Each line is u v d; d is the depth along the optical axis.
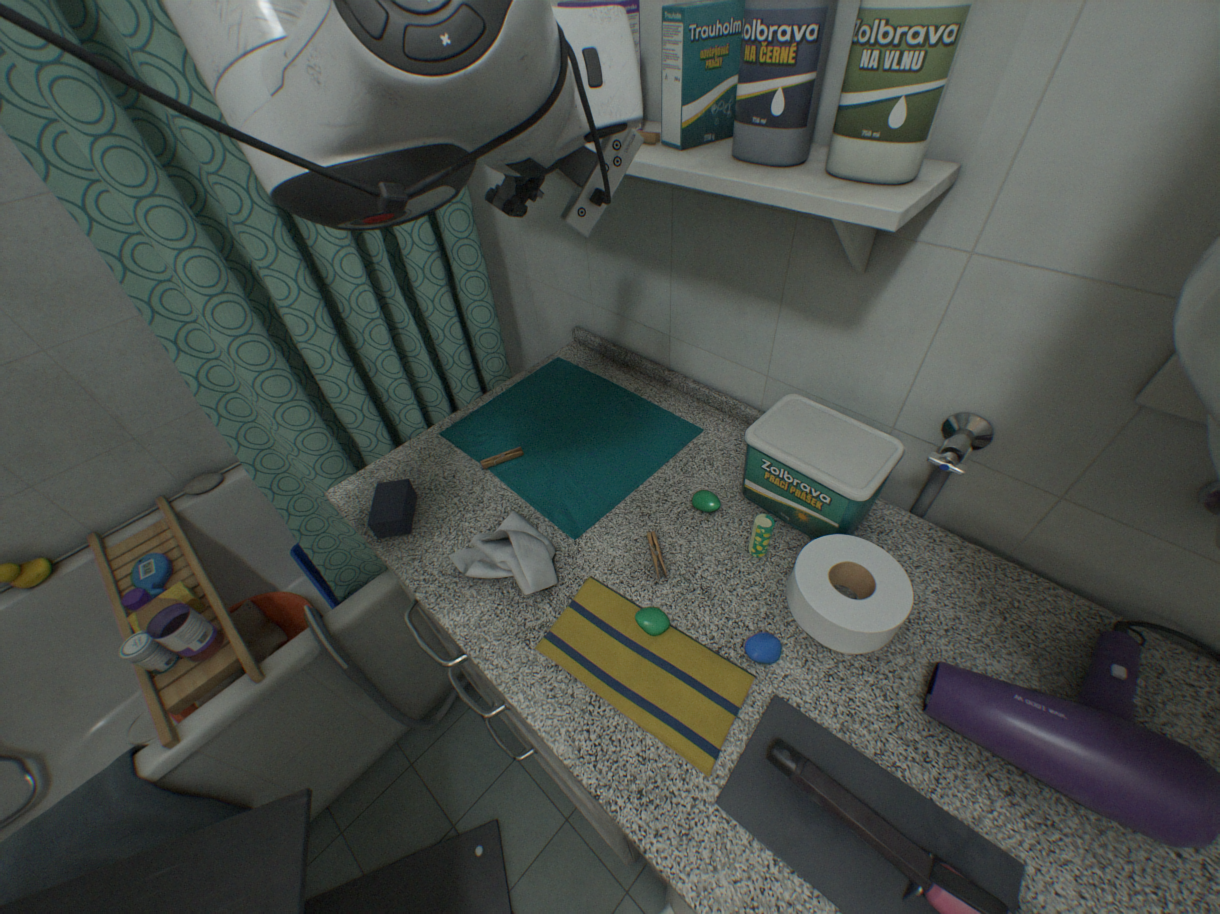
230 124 0.246
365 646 1.122
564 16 0.305
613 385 0.977
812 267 0.654
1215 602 0.552
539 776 1.299
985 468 0.645
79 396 1.094
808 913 0.432
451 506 0.786
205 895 0.550
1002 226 0.497
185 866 0.570
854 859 0.453
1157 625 0.566
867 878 0.444
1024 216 0.481
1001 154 0.468
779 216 0.646
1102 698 0.487
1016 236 0.493
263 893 0.548
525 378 1.013
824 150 0.547
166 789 0.910
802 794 0.490
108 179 0.538
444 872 1.164
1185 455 0.498
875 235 0.580
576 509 0.764
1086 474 0.569
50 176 0.563
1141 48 0.380
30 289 0.973
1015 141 0.456
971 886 0.394
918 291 0.582
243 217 0.645
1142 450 0.520
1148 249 0.437
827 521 0.652
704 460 0.821
